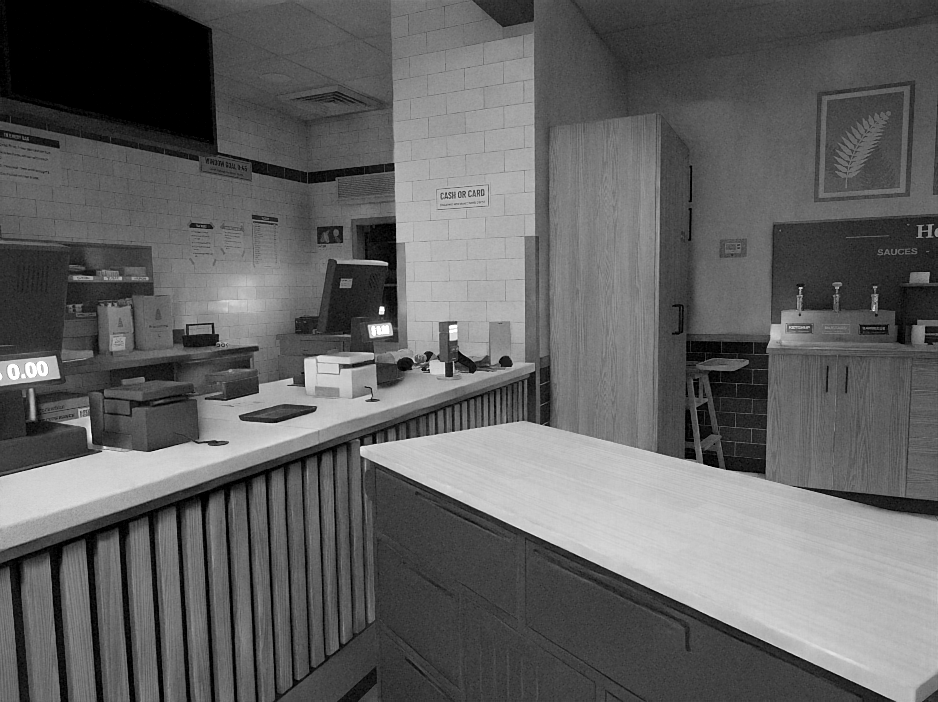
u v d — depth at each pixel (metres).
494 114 3.120
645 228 3.018
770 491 1.142
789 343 3.857
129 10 3.241
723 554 0.879
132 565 1.267
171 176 4.614
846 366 3.642
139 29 3.292
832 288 4.181
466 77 3.165
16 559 1.093
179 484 1.326
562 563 0.995
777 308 4.328
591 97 3.857
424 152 3.299
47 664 1.125
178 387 1.567
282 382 2.599
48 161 3.848
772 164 4.283
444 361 2.592
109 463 1.400
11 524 1.043
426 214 3.326
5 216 3.653
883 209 4.042
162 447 1.525
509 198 3.126
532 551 1.040
